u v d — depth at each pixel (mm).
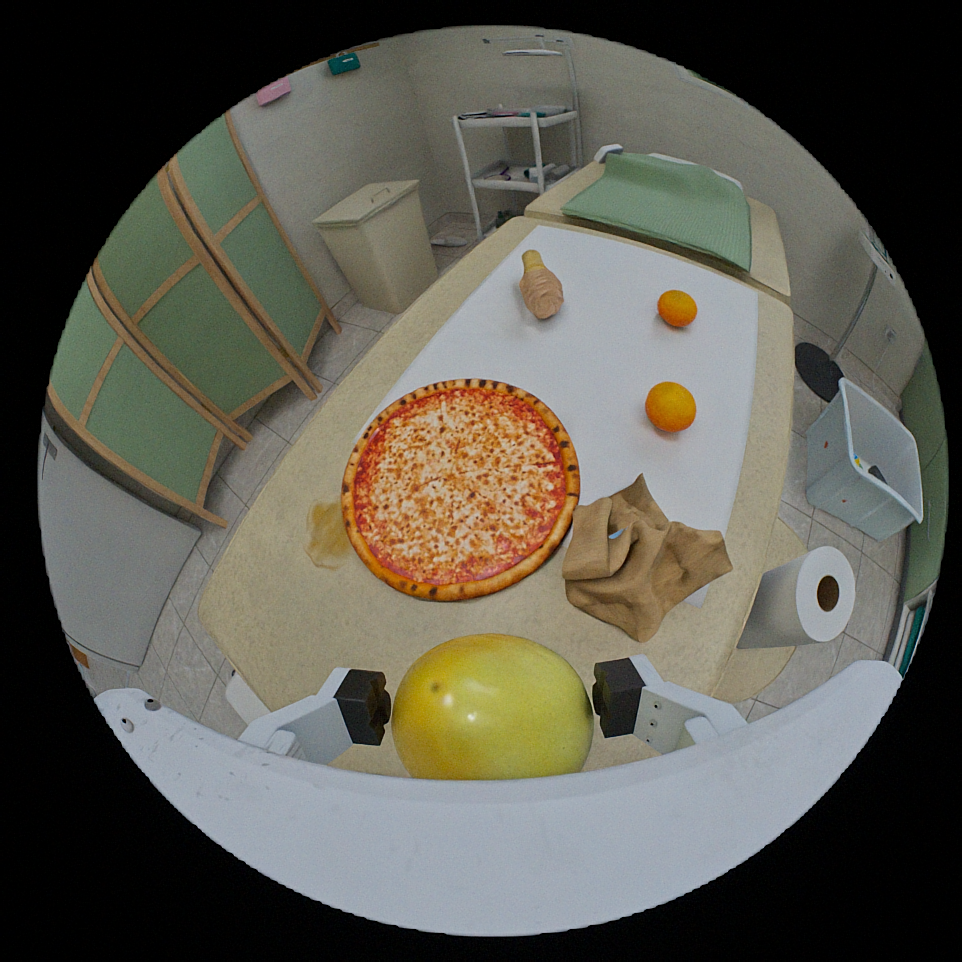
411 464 452
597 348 500
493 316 555
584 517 367
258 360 1180
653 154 790
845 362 1192
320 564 425
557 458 430
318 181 1132
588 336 511
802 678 751
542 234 654
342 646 379
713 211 638
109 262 395
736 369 455
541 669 86
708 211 638
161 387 928
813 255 914
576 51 562
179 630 1119
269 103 535
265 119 624
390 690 353
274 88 403
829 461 862
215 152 498
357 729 78
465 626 374
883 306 718
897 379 914
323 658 375
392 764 314
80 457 609
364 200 1185
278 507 470
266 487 493
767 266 562
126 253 454
